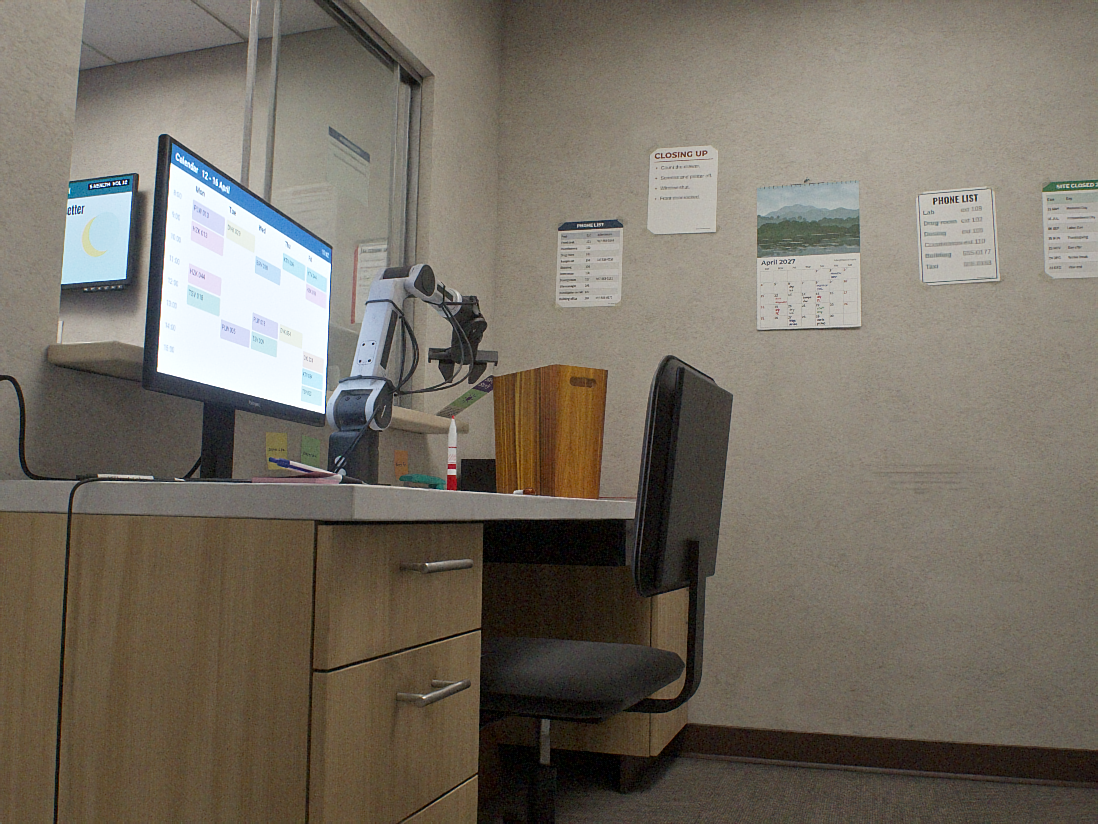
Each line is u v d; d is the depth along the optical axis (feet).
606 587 8.417
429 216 9.084
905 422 9.200
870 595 9.139
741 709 9.392
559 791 8.251
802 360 9.553
